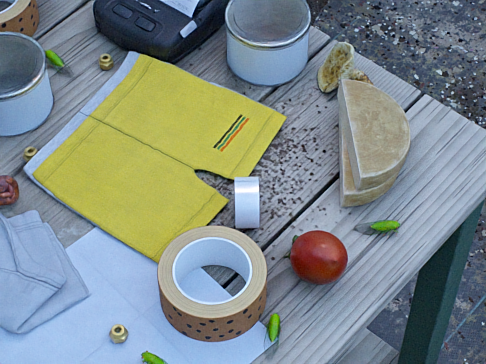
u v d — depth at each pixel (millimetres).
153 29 1346
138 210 1234
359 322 1157
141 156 1280
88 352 1136
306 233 1156
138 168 1269
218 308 1109
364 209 1243
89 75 1365
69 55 1385
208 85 1343
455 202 1248
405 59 2387
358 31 2437
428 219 1234
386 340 1982
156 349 1138
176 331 1150
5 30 1361
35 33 1408
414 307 1553
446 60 2384
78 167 1271
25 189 1262
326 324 1156
